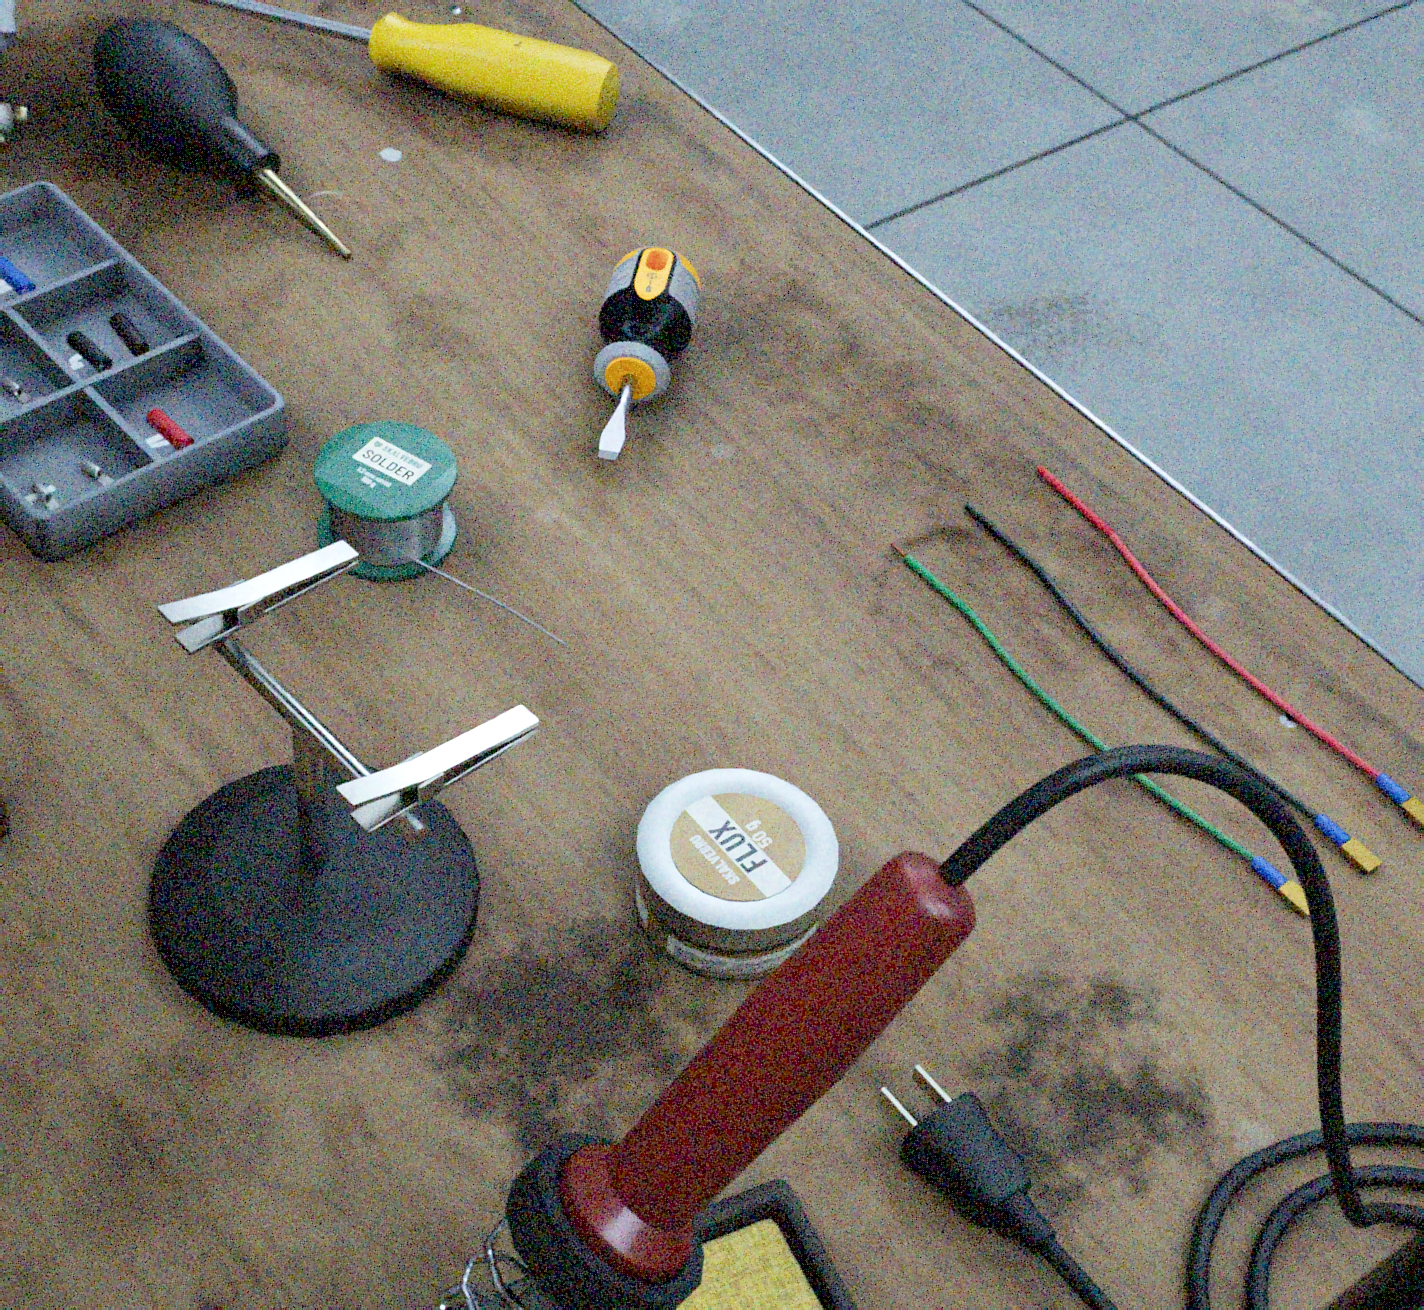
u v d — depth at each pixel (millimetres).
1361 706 758
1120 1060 652
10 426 772
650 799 704
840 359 859
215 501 777
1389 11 2820
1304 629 781
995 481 819
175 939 641
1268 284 2397
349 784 573
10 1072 618
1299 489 2176
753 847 657
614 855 688
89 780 690
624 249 894
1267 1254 607
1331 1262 613
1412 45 2757
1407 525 2153
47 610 736
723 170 937
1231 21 2759
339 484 745
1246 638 775
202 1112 615
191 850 657
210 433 795
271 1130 613
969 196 2460
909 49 2652
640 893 661
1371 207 2512
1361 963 684
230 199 895
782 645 754
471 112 950
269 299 854
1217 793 726
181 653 728
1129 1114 640
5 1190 594
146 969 645
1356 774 737
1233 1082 651
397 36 941
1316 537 2131
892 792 714
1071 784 429
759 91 2564
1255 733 745
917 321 879
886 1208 613
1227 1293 604
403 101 951
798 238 909
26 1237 585
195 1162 604
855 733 730
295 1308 578
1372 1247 618
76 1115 611
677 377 844
